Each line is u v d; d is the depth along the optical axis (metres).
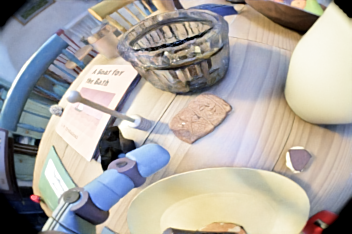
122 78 0.202
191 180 0.114
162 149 0.076
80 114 0.201
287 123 0.124
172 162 0.143
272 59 0.160
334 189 0.061
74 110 0.211
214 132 0.145
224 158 0.131
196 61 0.115
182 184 0.116
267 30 0.187
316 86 0.065
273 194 0.088
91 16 1.035
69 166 0.182
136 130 0.172
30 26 0.522
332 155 0.086
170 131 0.159
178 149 0.148
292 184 0.080
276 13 0.134
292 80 0.097
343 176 0.063
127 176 0.055
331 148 0.090
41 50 0.243
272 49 0.167
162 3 0.203
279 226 0.064
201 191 0.114
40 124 0.969
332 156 0.086
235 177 0.105
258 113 0.139
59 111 0.240
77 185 0.162
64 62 1.253
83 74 0.282
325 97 0.061
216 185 0.110
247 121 0.139
